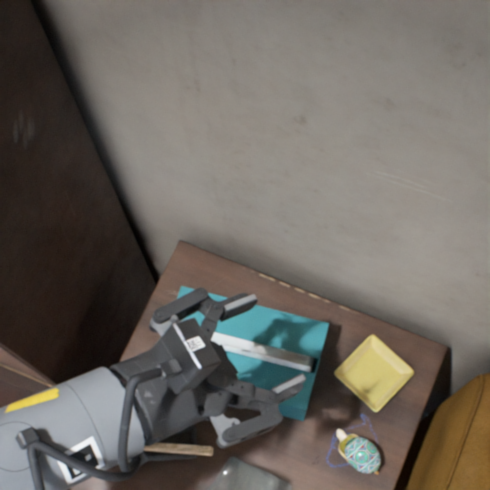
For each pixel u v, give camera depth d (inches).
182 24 22.24
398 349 36.96
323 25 19.78
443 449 35.51
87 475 19.13
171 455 34.82
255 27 21.00
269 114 24.97
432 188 25.18
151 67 25.20
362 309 39.13
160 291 37.57
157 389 19.69
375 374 36.41
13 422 17.79
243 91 24.30
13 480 17.41
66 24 24.83
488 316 33.35
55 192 30.08
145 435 20.19
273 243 35.54
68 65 27.38
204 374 18.68
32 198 28.45
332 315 37.36
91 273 37.31
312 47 20.81
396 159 24.41
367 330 37.19
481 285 30.67
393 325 37.29
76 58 26.67
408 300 35.39
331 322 37.27
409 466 42.43
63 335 37.01
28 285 31.08
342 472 35.38
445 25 18.02
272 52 21.75
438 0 17.38
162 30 22.94
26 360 33.91
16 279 29.83
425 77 20.07
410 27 18.56
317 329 34.06
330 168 26.70
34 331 33.49
